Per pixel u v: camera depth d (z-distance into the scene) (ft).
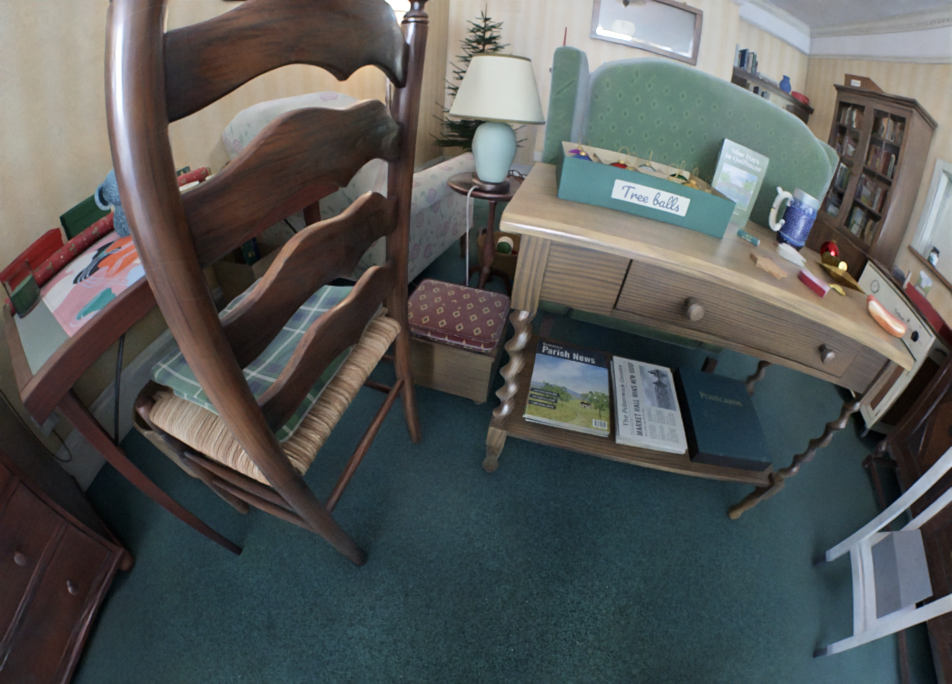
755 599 1.856
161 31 0.248
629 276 1.469
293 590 2.024
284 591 2.002
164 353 3.234
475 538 2.516
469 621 2.006
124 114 0.293
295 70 3.835
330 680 1.543
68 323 0.843
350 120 0.892
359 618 1.949
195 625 1.563
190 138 2.762
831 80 3.586
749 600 1.867
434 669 1.713
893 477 2.334
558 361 3.022
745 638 1.594
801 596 1.698
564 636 1.908
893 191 2.315
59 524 0.987
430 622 1.984
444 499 2.766
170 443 1.616
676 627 1.846
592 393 2.749
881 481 2.376
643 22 5.505
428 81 8.057
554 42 6.695
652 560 2.328
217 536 1.881
